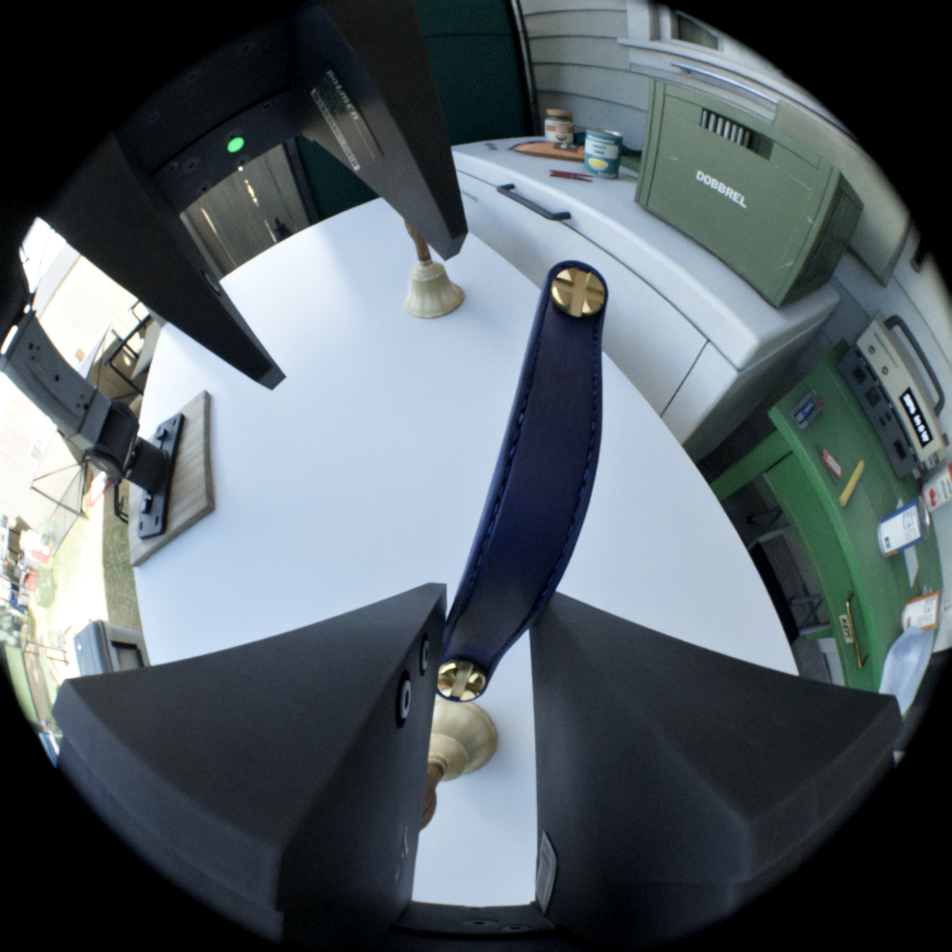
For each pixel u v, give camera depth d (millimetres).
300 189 695
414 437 345
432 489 323
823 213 129
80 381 163
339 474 337
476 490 319
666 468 311
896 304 201
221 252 1314
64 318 680
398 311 424
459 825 195
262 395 394
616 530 293
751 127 121
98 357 1129
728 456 1120
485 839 186
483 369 371
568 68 516
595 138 388
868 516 277
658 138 260
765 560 726
